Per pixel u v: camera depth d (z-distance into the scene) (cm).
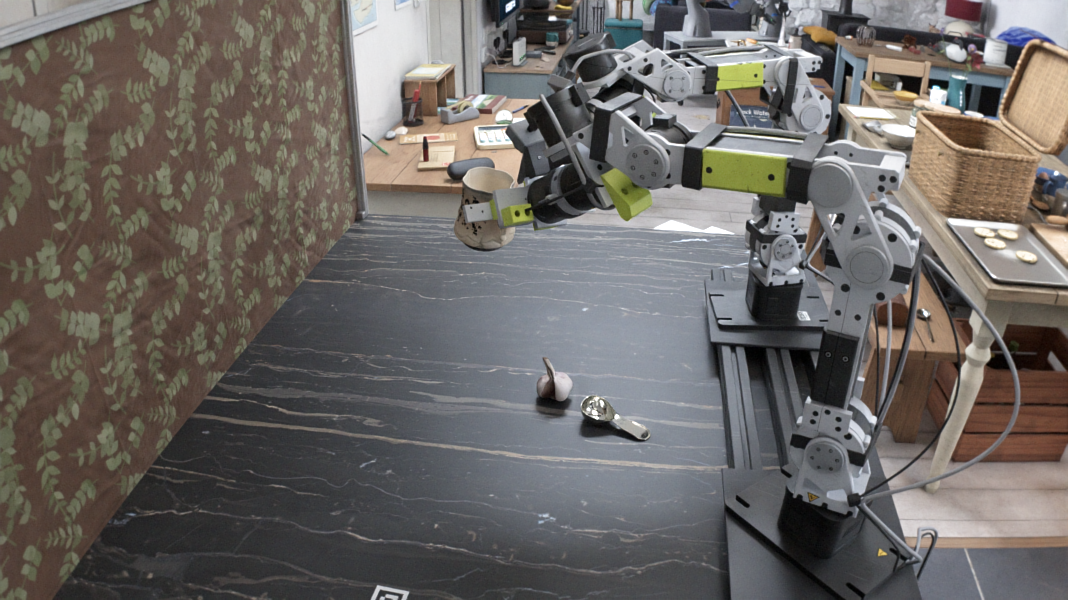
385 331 138.3
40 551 78.6
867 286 67.7
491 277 157.1
